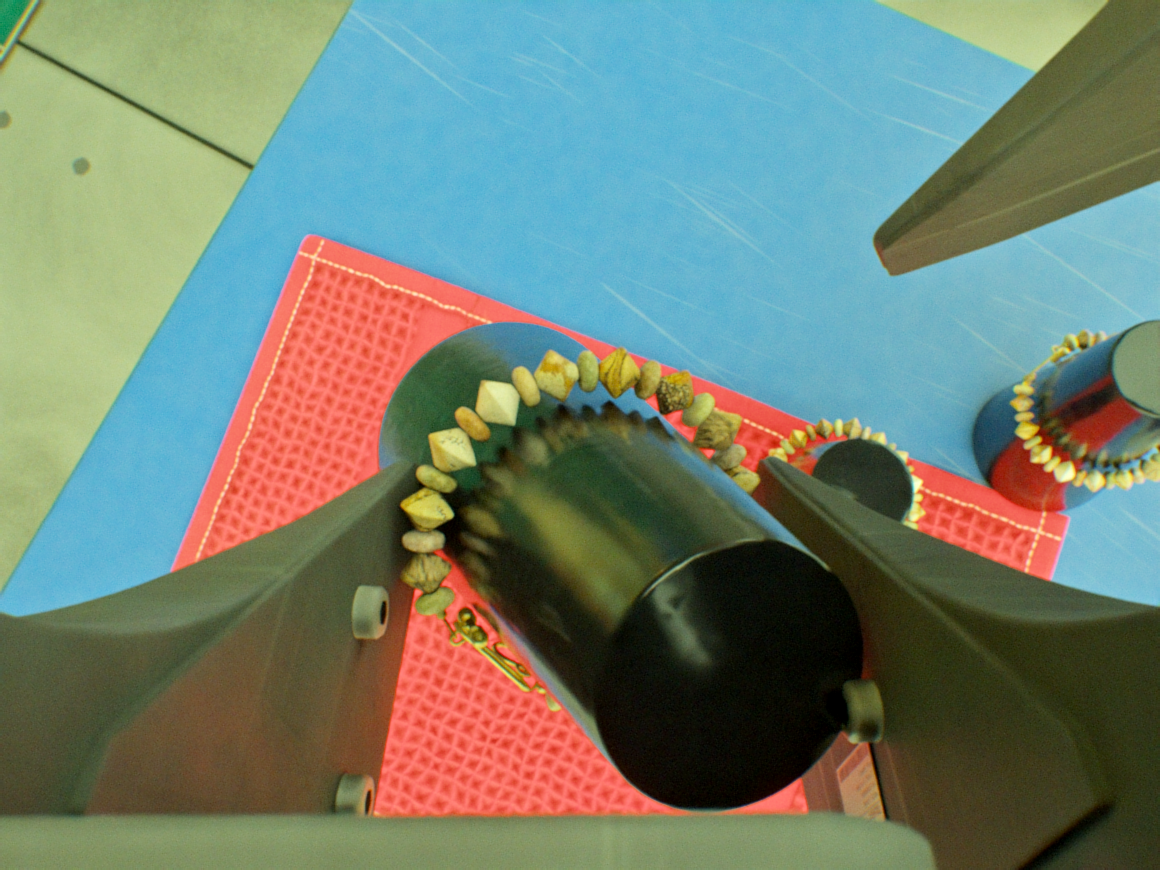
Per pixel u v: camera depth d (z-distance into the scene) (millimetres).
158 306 1488
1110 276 359
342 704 107
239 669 77
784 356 369
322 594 98
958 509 352
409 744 364
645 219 383
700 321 375
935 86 376
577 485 107
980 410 358
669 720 90
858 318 368
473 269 389
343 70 407
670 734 90
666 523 93
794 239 375
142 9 1558
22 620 51
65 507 397
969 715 72
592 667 88
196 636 72
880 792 94
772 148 380
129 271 1501
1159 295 356
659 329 377
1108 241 360
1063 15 1377
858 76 380
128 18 1559
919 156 373
